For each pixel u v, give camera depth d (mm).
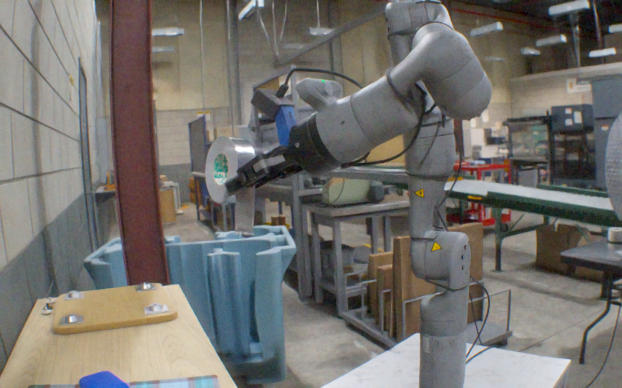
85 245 3166
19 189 1211
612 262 1828
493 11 16335
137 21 1608
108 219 8348
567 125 6429
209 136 6988
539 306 3137
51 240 1706
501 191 4465
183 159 12405
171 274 2344
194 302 2369
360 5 14138
